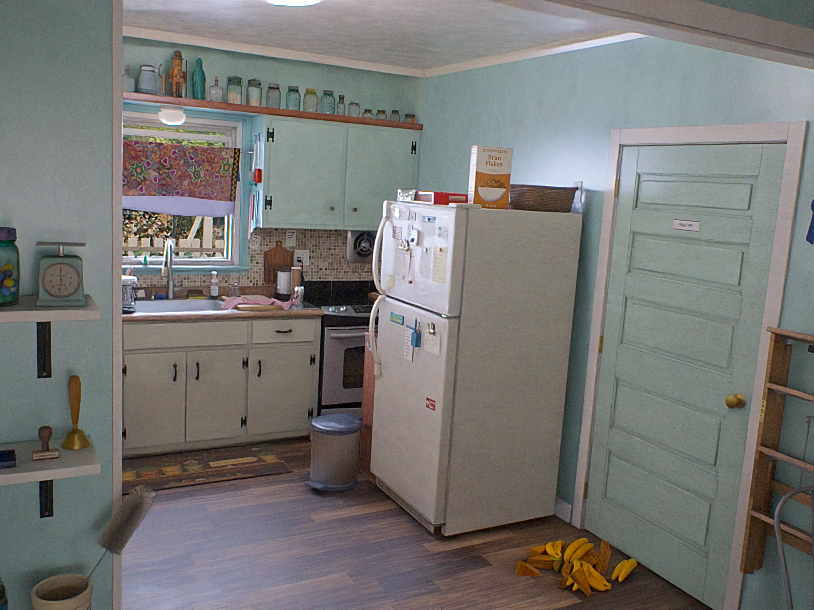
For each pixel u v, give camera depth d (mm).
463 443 3765
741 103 3137
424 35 4162
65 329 1431
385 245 4162
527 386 3902
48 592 1435
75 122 1380
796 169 2910
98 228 1429
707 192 3306
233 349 4790
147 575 3326
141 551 3530
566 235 3859
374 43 4498
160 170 4862
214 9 3836
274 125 4968
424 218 3775
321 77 5396
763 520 2928
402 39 4318
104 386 1483
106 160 1416
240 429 4889
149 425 4603
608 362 3860
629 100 3691
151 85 4582
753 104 3087
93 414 1481
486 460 3854
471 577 3484
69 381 1396
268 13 3849
